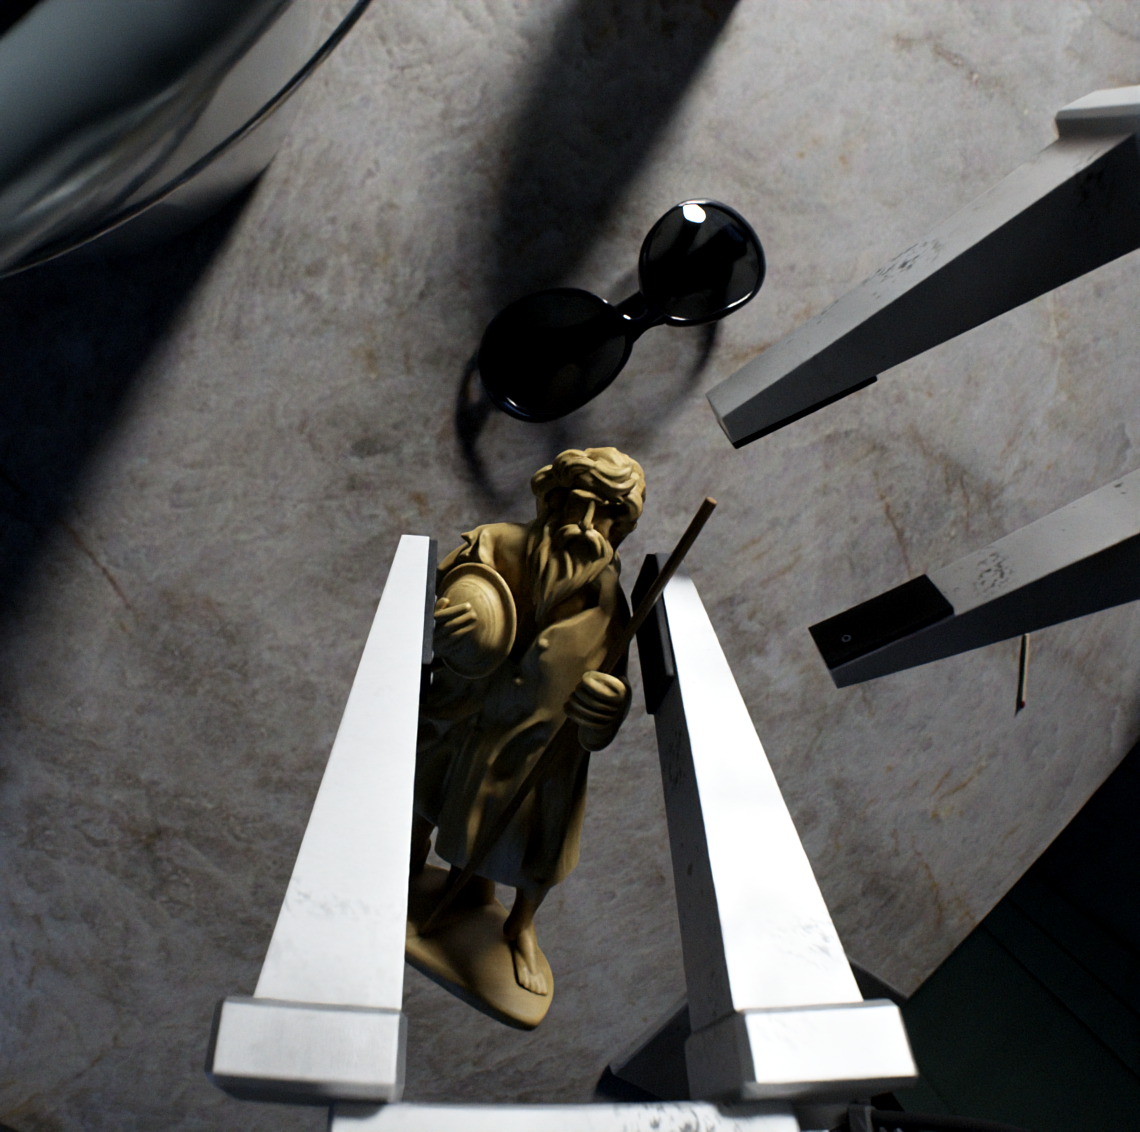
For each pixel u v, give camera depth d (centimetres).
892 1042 10.4
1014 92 37.4
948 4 36.1
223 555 36.1
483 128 34.4
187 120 16.8
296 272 34.4
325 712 38.1
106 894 38.4
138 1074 40.7
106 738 36.9
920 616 17.4
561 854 19.1
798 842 13.1
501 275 35.6
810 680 41.7
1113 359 41.1
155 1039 40.4
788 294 37.6
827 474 39.6
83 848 37.7
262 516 36.1
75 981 39.1
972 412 40.3
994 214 14.3
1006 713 44.3
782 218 36.9
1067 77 37.7
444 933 21.1
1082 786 46.6
